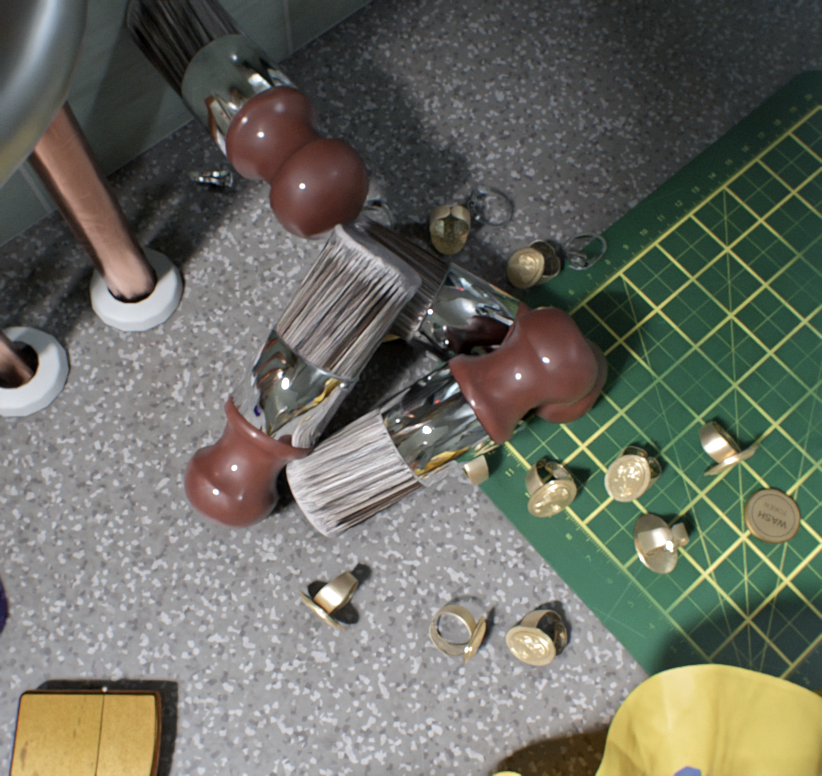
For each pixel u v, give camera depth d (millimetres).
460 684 338
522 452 365
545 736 333
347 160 296
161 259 381
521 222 403
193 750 327
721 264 397
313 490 321
